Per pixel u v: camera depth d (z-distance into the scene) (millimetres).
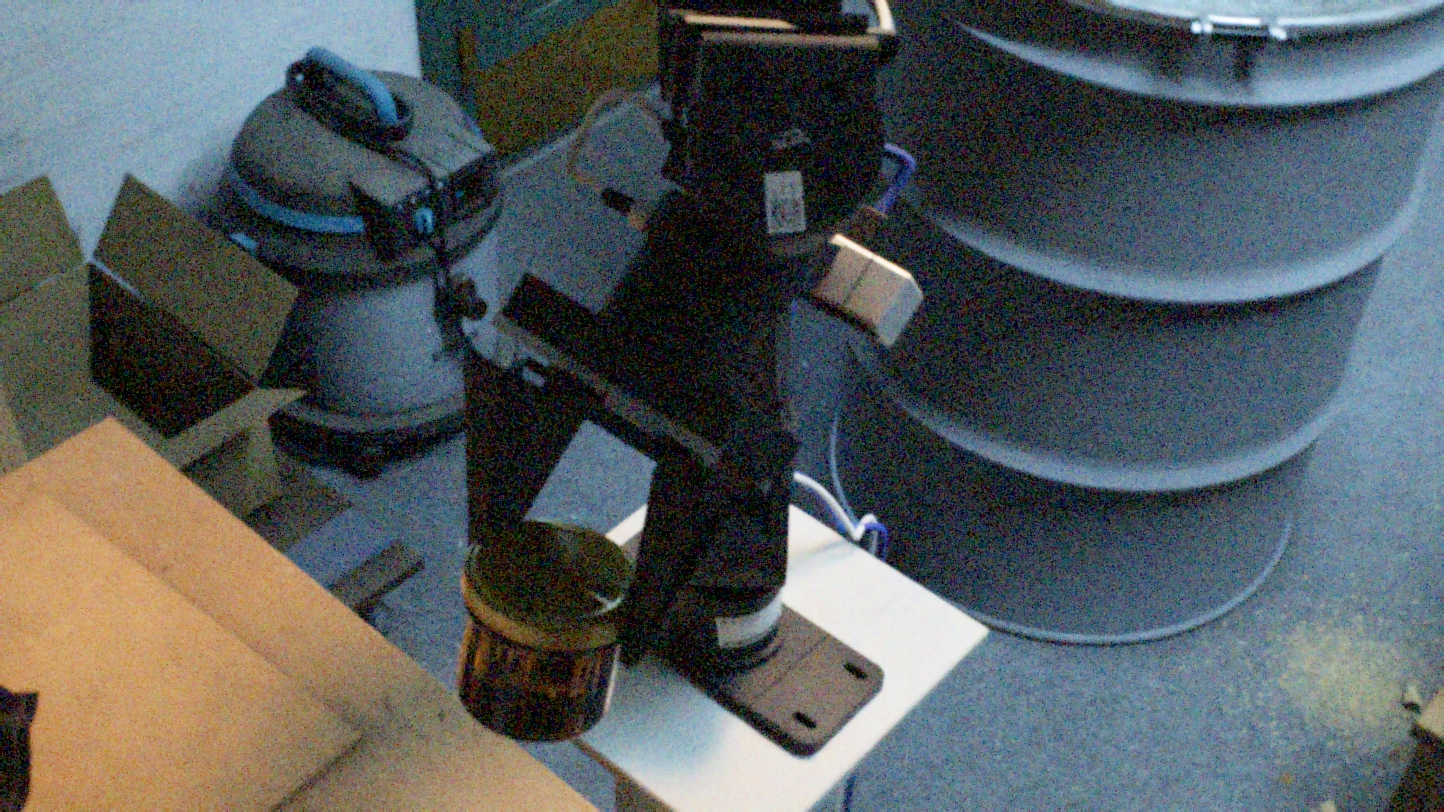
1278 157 1689
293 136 2095
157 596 1046
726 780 987
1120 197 1728
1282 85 1624
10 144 2117
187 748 968
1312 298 1853
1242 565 2174
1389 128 1728
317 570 2042
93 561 1064
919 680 1045
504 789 964
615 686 1031
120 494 1111
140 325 2152
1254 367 1891
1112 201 1734
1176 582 2122
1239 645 2184
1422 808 1592
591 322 616
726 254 610
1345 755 2069
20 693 963
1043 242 1796
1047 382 1909
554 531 677
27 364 2165
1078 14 1621
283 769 961
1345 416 2502
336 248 2086
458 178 2097
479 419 642
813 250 632
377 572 2053
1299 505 2368
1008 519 2064
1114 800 2008
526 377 2484
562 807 957
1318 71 1626
